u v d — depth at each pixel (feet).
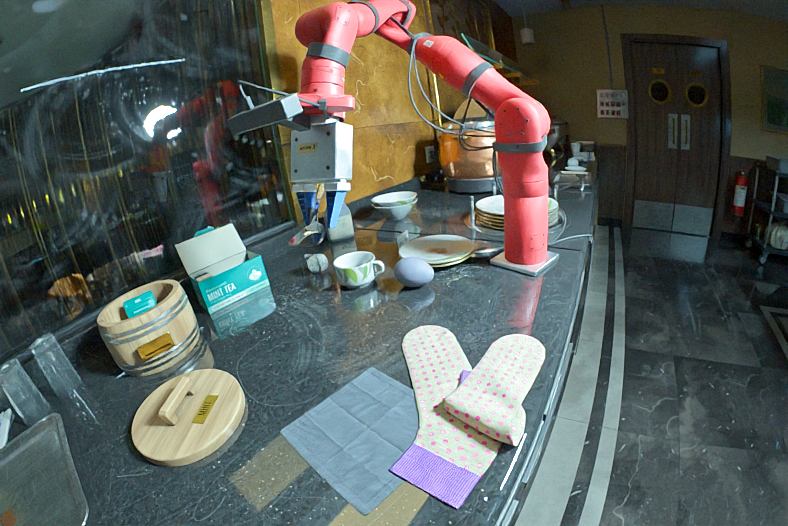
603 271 7.514
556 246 2.632
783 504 1.284
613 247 8.732
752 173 6.409
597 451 3.251
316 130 1.503
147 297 1.701
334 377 1.393
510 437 0.909
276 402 1.266
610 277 7.177
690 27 5.945
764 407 2.596
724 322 4.561
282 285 2.393
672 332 4.841
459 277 2.145
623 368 4.440
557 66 9.250
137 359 1.391
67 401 1.191
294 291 2.271
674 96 7.401
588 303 6.365
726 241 7.690
